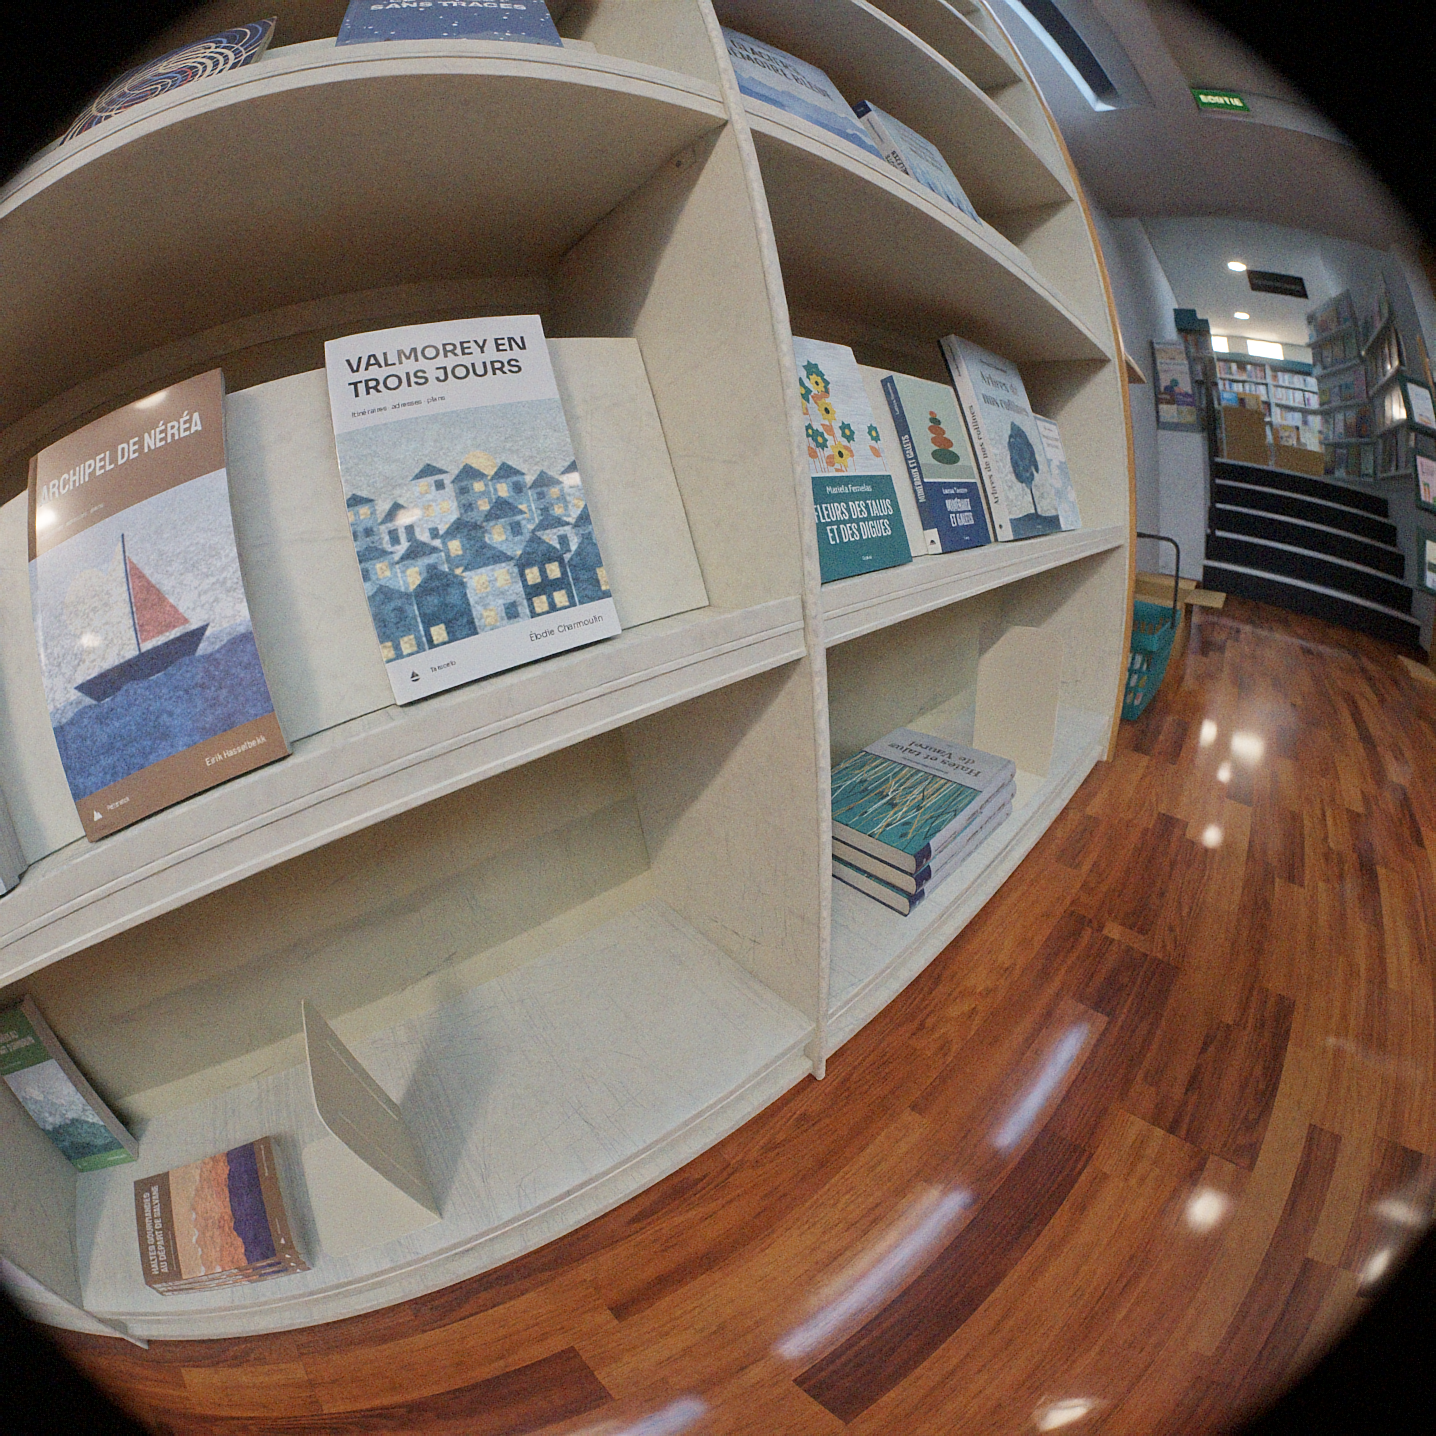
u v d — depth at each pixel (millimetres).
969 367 521
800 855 386
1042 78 592
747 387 269
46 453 108
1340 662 1124
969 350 525
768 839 412
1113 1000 468
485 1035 471
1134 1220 236
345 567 242
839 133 274
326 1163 314
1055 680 680
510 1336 245
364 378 215
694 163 209
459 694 261
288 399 208
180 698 180
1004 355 722
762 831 415
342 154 126
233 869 160
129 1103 277
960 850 577
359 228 206
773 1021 460
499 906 528
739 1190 384
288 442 214
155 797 173
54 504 120
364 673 253
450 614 258
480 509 261
